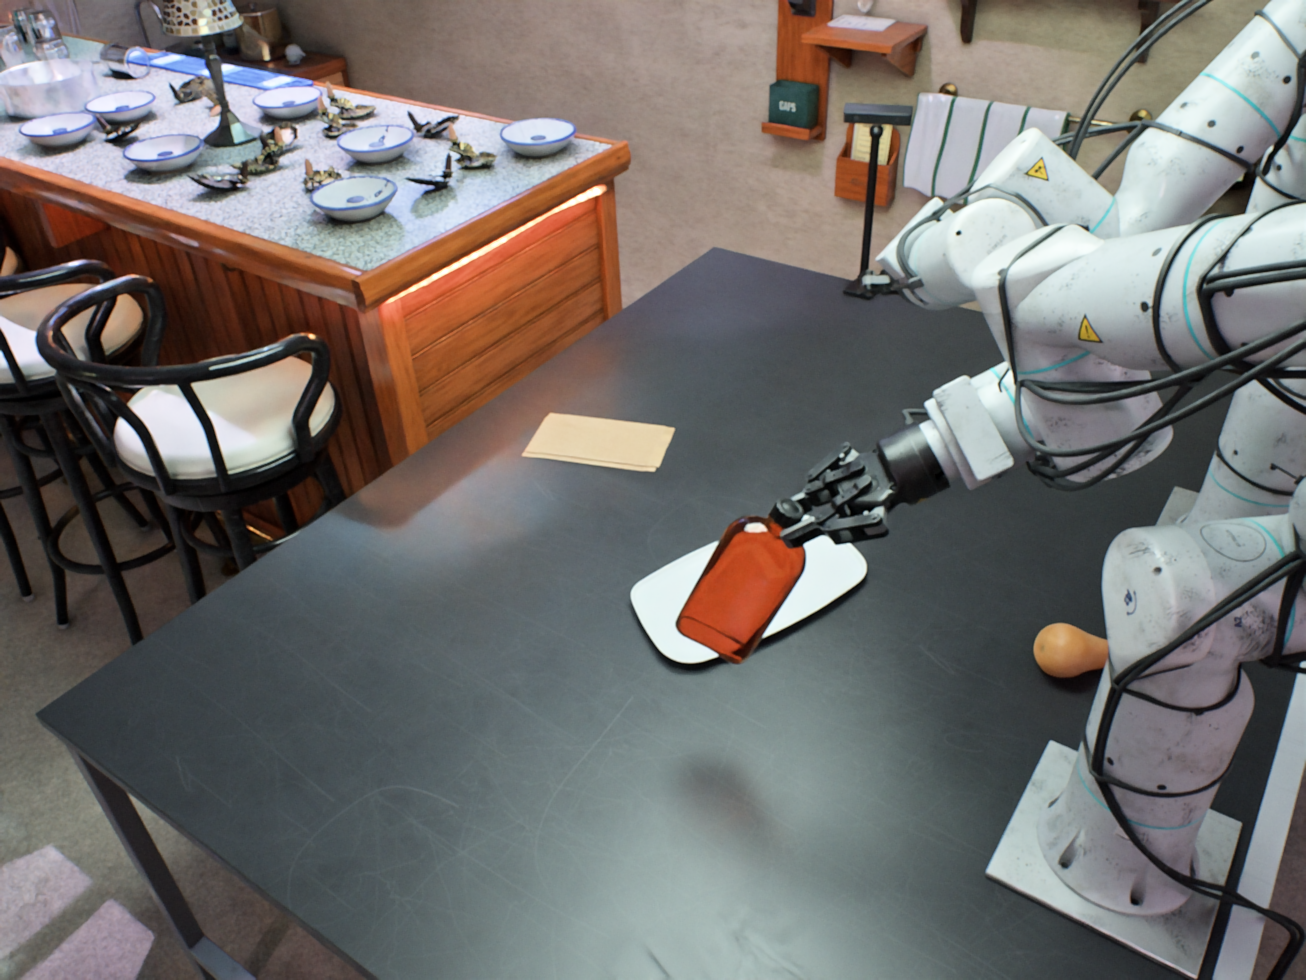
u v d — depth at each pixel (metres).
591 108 3.223
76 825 2.105
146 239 2.330
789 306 2.139
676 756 1.245
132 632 2.364
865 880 1.106
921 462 1.019
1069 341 0.834
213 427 1.635
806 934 1.061
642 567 1.518
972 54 2.493
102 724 1.322
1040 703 1.286
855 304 2.134
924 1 2.493
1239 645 0.850
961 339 2.003
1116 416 0.881
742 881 1.111
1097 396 0.747
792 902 1.089
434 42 3.453
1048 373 0.883
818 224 2.973
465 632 1.426
